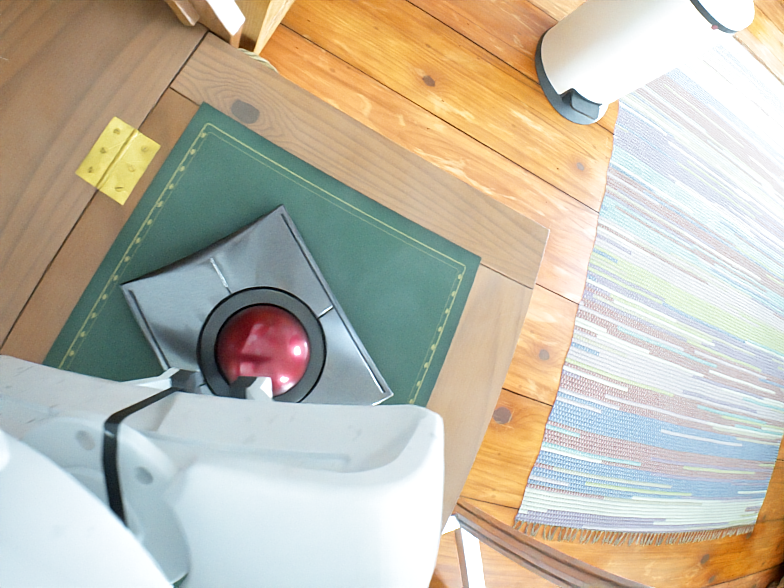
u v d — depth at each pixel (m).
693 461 1.057
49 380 0.155
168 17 0.366
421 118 1.284
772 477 1.089
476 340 0.333
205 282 0.272
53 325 0.255
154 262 0.292
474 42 1.449
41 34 0.328
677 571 0.860
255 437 0.130
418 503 0.095
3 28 0.320
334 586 0.082
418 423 0.133
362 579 0.083
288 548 0.086
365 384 0.276
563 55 1.392
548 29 1.563
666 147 1.535
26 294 0.257
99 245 0.285
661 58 1.145
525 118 1.392
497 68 1.435
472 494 0.900
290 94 0.372
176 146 0.328
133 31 0.353
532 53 1.507
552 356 1.106
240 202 0.326
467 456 0.292
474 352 0.329
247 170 0.337
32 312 0.253
